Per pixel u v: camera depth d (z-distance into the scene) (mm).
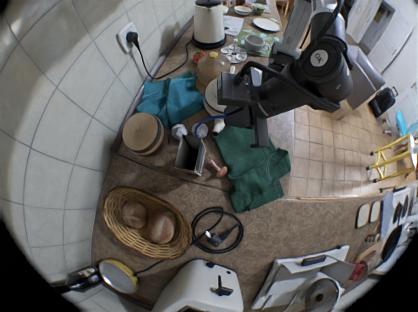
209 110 412
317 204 334
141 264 247
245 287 212
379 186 916
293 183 1138
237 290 152
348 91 129
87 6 179
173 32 646
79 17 175
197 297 111
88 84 278
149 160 414
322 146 1288
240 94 184
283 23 2478
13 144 68
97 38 257
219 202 361
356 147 1243
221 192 374
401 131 848
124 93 438
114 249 259
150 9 413
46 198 136
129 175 389
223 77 186
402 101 994
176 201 361
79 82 246
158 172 399
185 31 727
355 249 187
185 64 597
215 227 326
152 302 150
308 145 1302
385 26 1527
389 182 878
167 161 415
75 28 179
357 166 1129
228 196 368
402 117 911
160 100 500
